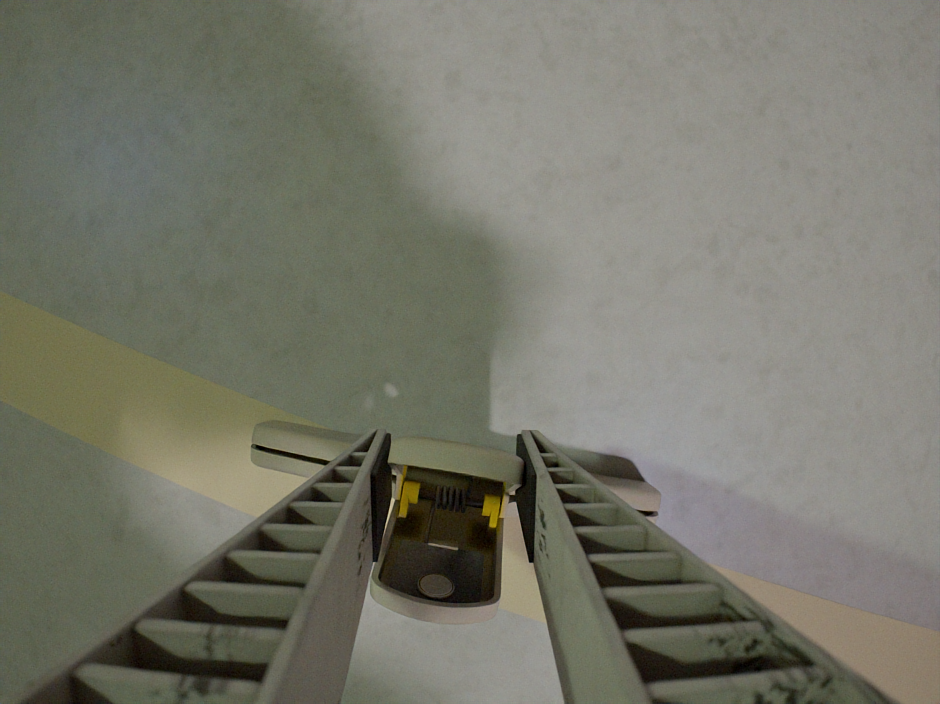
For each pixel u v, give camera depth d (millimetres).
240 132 205
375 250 206
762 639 71
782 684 61
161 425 210
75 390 210
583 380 207
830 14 200
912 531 207
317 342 208
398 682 212
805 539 208
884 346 204
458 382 207
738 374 206
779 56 201
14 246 208
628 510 111
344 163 205
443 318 207
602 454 208
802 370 205
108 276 208
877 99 201
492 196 205
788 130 202
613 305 206
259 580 91
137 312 208
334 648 89
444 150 205
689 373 206
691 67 202
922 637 208
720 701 61
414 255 206
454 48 203
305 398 208
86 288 208
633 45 202
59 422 210
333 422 209
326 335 208
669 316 205
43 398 210
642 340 206
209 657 70
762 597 208
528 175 204
